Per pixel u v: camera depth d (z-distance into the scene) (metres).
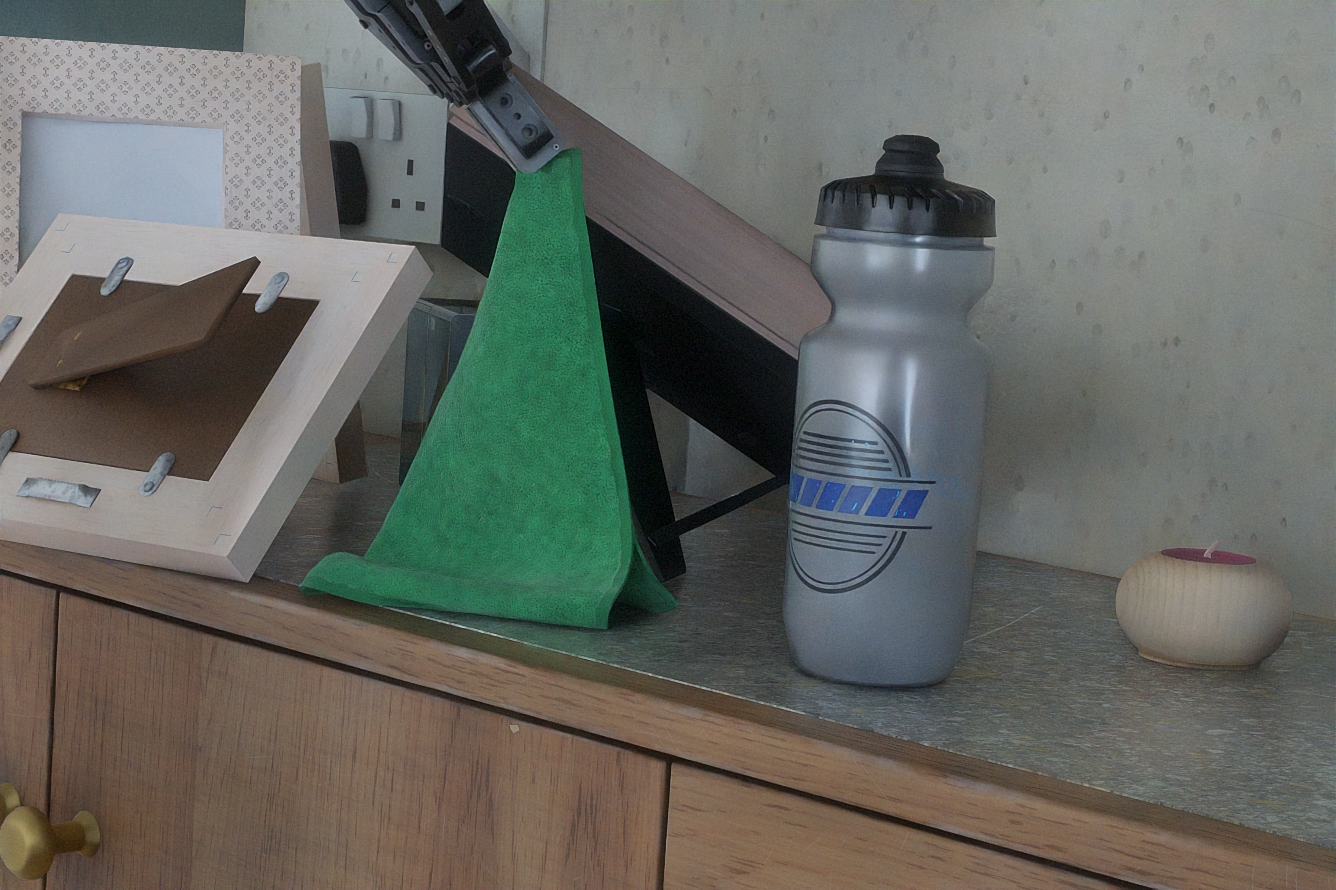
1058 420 1.548
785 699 1.137
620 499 1.273
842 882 1.077
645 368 1.509
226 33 1.987
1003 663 1.241
